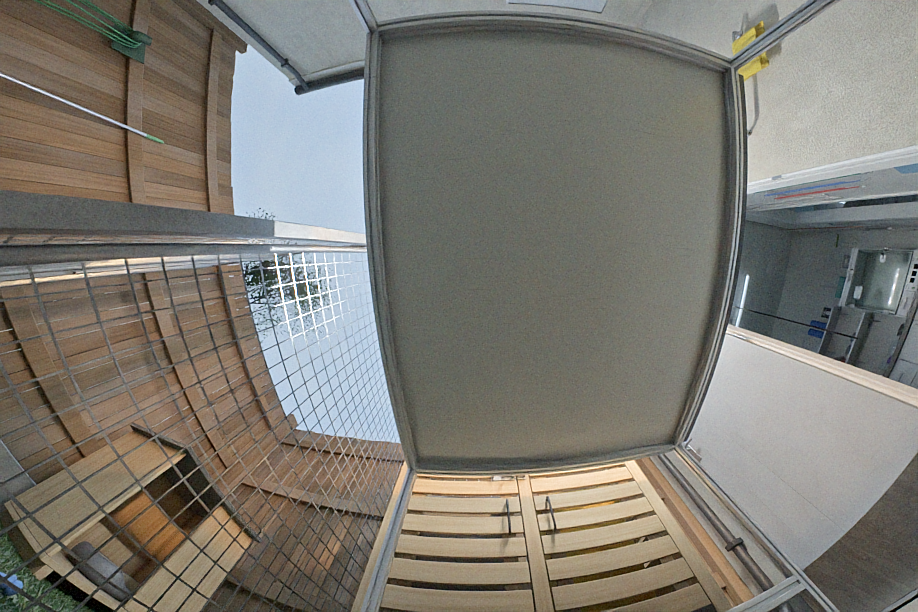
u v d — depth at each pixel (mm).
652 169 539
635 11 1126
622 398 733
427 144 534
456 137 530
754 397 777
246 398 1606
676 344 681
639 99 485
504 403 732
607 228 588
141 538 521
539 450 792
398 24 406
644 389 726
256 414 1687
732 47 630
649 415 759
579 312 651
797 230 1948
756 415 749
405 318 657
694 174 535
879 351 1115
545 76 480
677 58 438
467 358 689
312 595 732
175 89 790
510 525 694
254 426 1641
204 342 1272
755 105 668
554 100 499
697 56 408
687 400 741
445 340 674
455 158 545
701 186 544
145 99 643
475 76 483
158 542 590
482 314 653
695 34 824
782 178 660
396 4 1166
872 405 324
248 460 1444
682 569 453
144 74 586
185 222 234
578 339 673
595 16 1253
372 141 497
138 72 542
